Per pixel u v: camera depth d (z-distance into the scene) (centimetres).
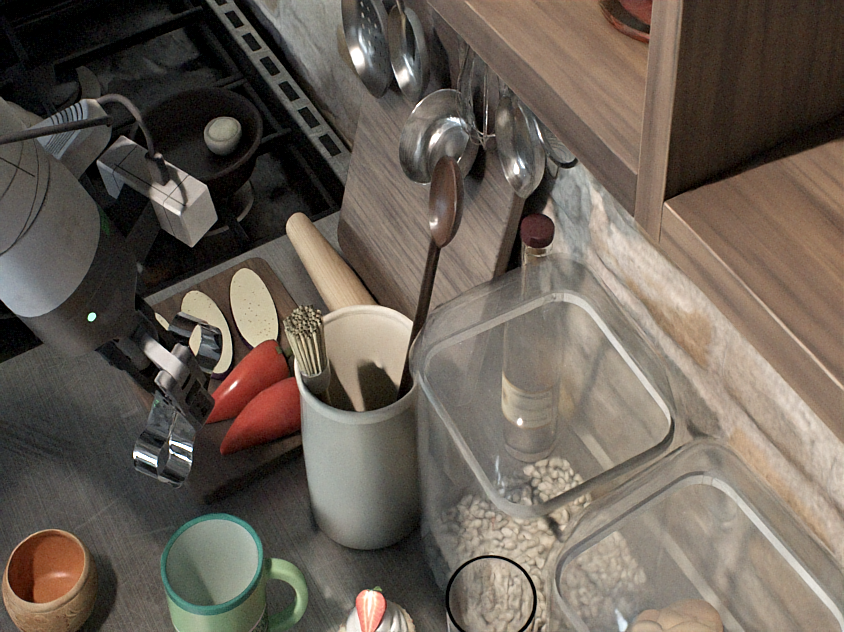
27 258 76.0
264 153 172.3
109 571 127.9
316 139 170.7
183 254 164.1
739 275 53.0
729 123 56.1
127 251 83.0
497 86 128.8
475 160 132.8
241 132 167.7
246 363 137.2
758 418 110.3
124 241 83.3
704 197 56.2
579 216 127.7
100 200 171.3
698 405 118.2
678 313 116.4
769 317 51.8
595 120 59.9
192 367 85.1
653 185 56.4
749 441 112.9
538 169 116.0
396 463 123.3
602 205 123.8
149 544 129.9
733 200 56.1
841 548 105.8
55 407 142.0
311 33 176.7
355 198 152.8
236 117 171.0
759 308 52.2
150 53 193.0
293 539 130.1
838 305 51.8
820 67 57.6
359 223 152.5
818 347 50.3
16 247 75.3
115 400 142.6
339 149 169.2
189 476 133.3
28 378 144.9
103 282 80.4
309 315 118.5
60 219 76.8
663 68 53.4
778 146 58.4
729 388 112.9
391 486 124.4
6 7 202.6
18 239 75.3
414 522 129.7
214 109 172.0
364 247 152.0
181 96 171.2
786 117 58.0
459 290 137.1
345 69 170.0
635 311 123.7
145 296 155.4
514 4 66.3
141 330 84.0
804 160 57.8
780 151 58.2
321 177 170.9
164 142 170.1
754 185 56.7
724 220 55.3
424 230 141.5
